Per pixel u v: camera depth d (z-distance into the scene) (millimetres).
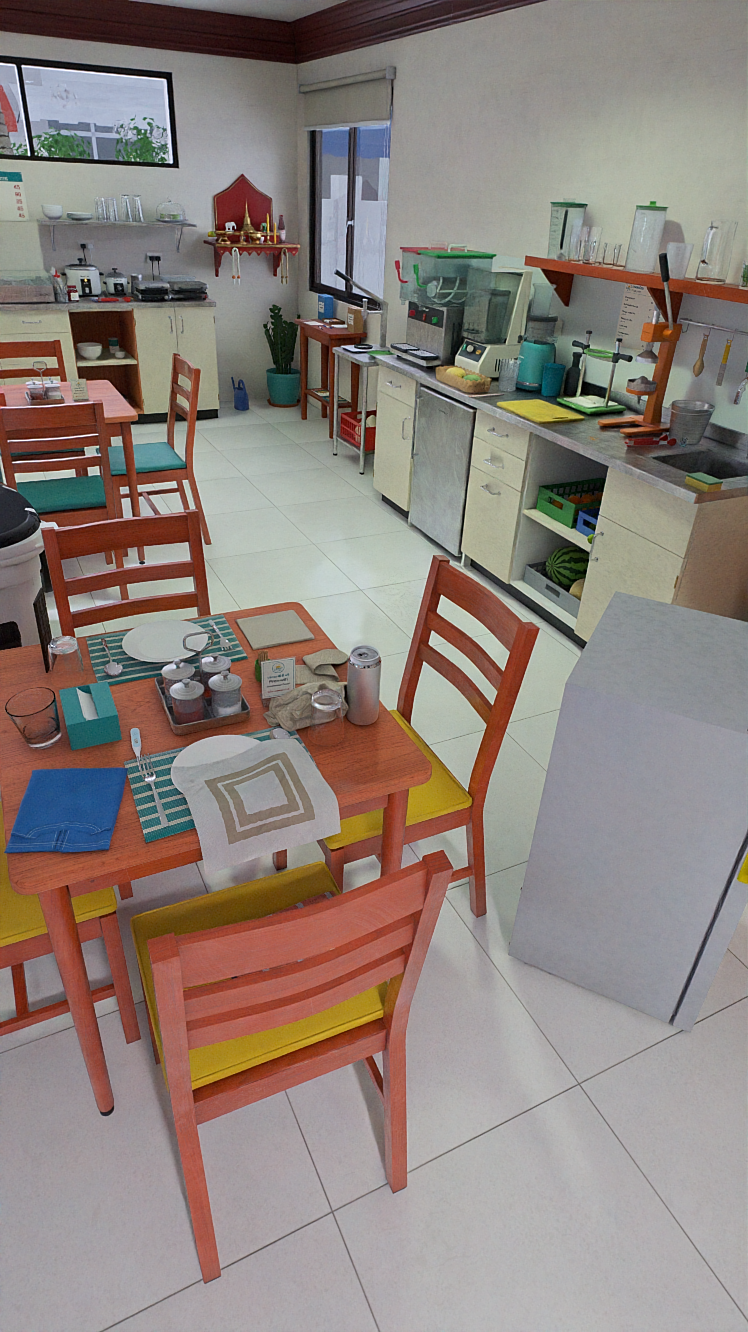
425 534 4413
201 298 5945
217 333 6520
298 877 1612
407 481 4374
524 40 3673
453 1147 1603
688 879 1631
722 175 2898
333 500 4818
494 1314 1368
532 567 3656
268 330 6554
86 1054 1502
